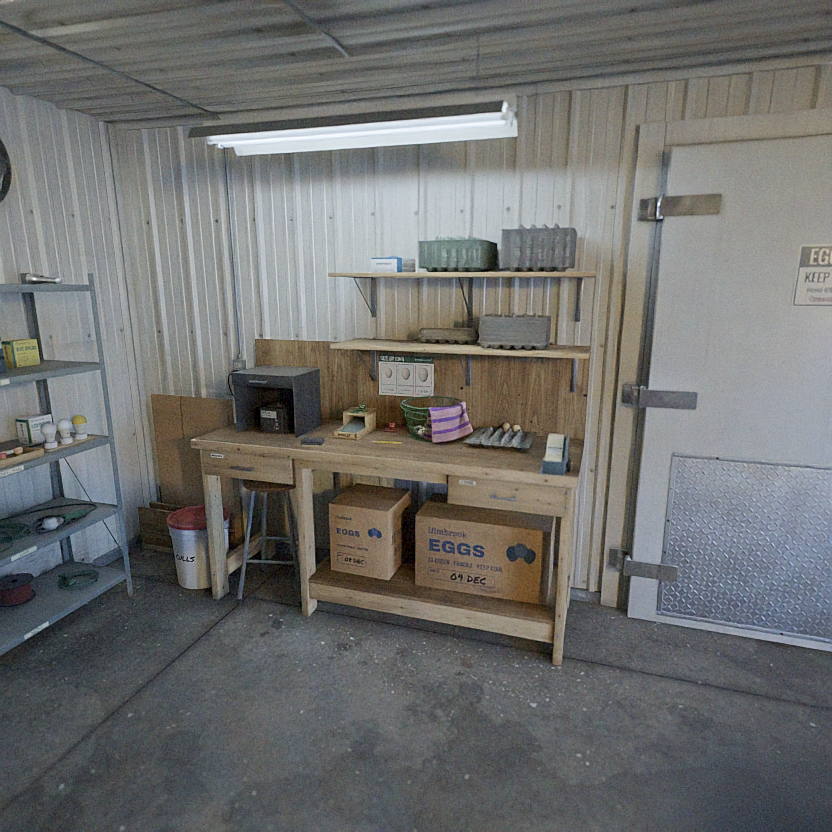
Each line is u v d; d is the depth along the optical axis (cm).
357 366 307.4
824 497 244.7
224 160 308.3
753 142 225.3
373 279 294.8
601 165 254.5
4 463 237.5
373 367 304.2
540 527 254.3
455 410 269.6
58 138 292.5
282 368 297.8
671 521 265.8
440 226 281.4
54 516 266.4
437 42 208.9
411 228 285.9
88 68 240.6
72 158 298.3
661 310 247.8
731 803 10.1
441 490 312.2
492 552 259.9
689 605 271.8
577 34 204.8
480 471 236.7
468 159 268.9
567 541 235.6
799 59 224.0
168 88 263.4
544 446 268.1
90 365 269.0
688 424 254.6
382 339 298.7
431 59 226.9
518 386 283.6
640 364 264.4
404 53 221.1
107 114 306.6
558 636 245.7
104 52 223.6
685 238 239.2
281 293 315.3
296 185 297.4
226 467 277.4
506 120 199.0
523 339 252.4
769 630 263.1
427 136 226.7
